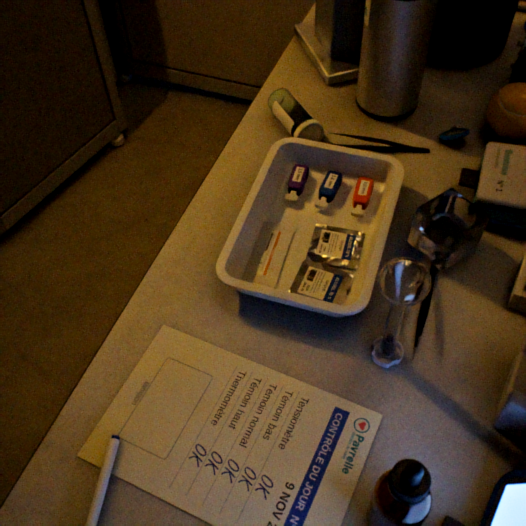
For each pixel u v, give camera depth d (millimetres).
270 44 1730
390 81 714
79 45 1570
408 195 683
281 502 490
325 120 765
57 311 1508
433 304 596
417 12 647
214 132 1878
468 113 761
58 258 1608
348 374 556
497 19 766
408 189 689
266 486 498
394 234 651
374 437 518
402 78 710
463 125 749
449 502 485
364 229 652
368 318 590
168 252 650
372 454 511
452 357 561
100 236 1647
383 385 548
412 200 679
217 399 545
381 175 686
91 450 522
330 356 567
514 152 662
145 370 566
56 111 1599
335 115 770
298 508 486
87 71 1631
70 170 1729
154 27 1840
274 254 633
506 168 648
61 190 1757
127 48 1935
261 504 489
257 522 481
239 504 490
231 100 1967
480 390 541
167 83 2035
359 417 529
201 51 1841
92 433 531
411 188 690
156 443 523
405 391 543
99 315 1495
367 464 506
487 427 520
